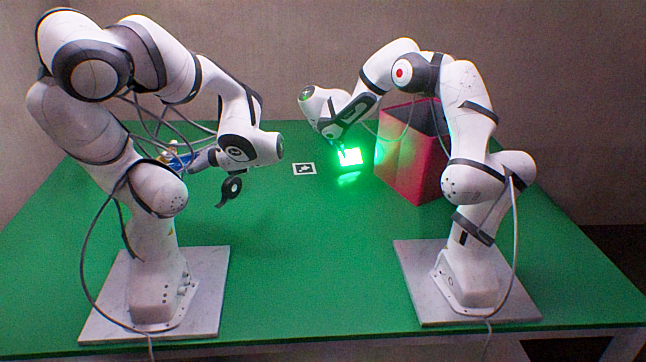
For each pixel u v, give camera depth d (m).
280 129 2.051
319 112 1.477
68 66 0.659
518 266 1.302
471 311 1.113
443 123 1.689
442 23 2.136
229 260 1.282
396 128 1.527
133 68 0.744
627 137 2.583
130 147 0.877
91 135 0.791
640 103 2.465
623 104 2.460
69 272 1.222
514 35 2.197
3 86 1.506
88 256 1.279
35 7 1.706
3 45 1.511
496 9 2.120
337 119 1.356
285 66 2.195
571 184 2.746
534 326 1.117
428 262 1.276
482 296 1.105
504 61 2.268
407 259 1.284
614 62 2.318
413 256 1.296
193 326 1.056
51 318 1.088
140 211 0.924
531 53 2.255
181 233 1.380
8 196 1.522
